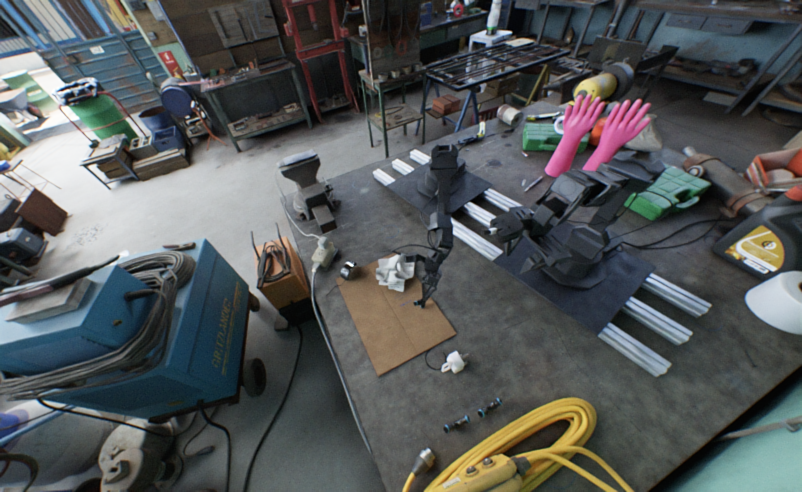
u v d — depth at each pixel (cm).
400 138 367.5
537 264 55.7
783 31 293.7
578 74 254.7
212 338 141.5
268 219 288.3
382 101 276.8
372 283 105.7
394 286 101.6
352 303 100.9
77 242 302.2
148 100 566.0
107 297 93.2
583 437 65.5
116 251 283.9
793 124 281.1
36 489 154.2
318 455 149.2
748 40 315.8
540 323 88.2
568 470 64.6
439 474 67.0
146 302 108.4
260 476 146.2
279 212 293.8
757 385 70.9
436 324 91.7
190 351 123.8
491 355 83.6
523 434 67.4
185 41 342.2
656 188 111.7
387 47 257.1
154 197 344.5
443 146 95.1
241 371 165.3
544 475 62.2
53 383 87.6
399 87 457.5
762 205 97.2
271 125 394.4
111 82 525.5
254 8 344.7
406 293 101.0
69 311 87.1
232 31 350.5
